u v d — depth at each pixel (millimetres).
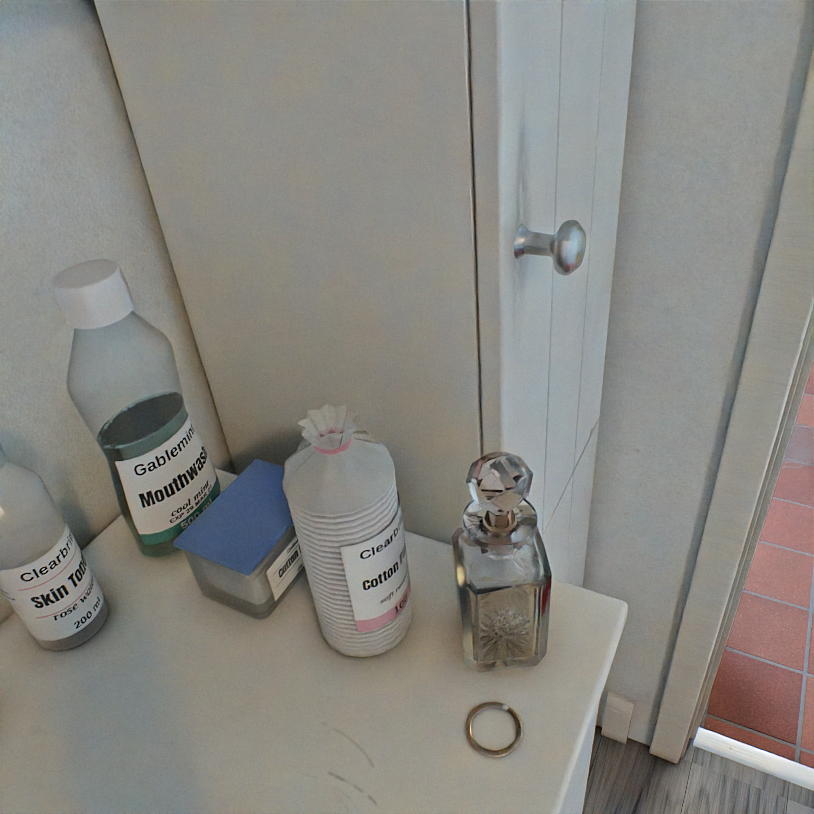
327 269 484
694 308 736
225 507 478
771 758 1180
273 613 472
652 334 775
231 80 432
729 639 1374
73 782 389
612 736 1230
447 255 432
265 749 396
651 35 612
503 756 382
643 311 765
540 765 376
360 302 487
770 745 1200
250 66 420
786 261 651
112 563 521
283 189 462
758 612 1417
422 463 552
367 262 464
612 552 994
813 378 2026
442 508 572
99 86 482
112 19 448
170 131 479
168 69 450
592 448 833
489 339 456
